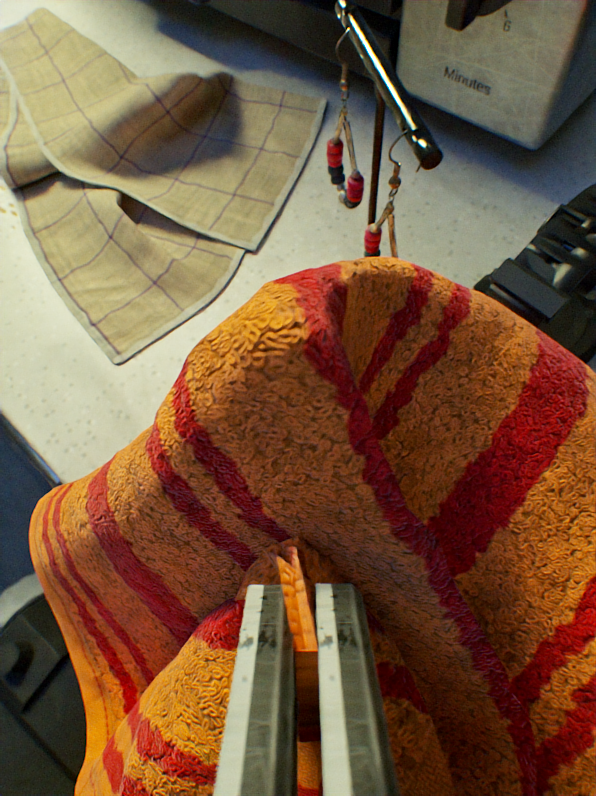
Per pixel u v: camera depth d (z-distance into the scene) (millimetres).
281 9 293
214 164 293
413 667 131
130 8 372
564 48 211
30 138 298
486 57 234
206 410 103
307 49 301
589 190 183
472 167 278
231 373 97
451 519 148
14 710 834
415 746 111
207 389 101
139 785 133
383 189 277
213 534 122
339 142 189
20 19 374
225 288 258
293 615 96
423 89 268
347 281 114
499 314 150
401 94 132
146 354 245
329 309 104
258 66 331
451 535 149
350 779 65
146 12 368
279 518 116
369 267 126
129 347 246
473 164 279
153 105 280
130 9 371
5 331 258
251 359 93
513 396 145
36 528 188
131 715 153
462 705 131
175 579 139
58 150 287
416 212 268
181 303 254
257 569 120
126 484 128
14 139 297
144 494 122
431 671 130
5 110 327
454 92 257
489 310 148
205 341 100
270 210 274
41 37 357
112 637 184
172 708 131
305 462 102
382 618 126
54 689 839
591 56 227
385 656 117
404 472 146
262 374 93
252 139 299
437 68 254
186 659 132
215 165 292
